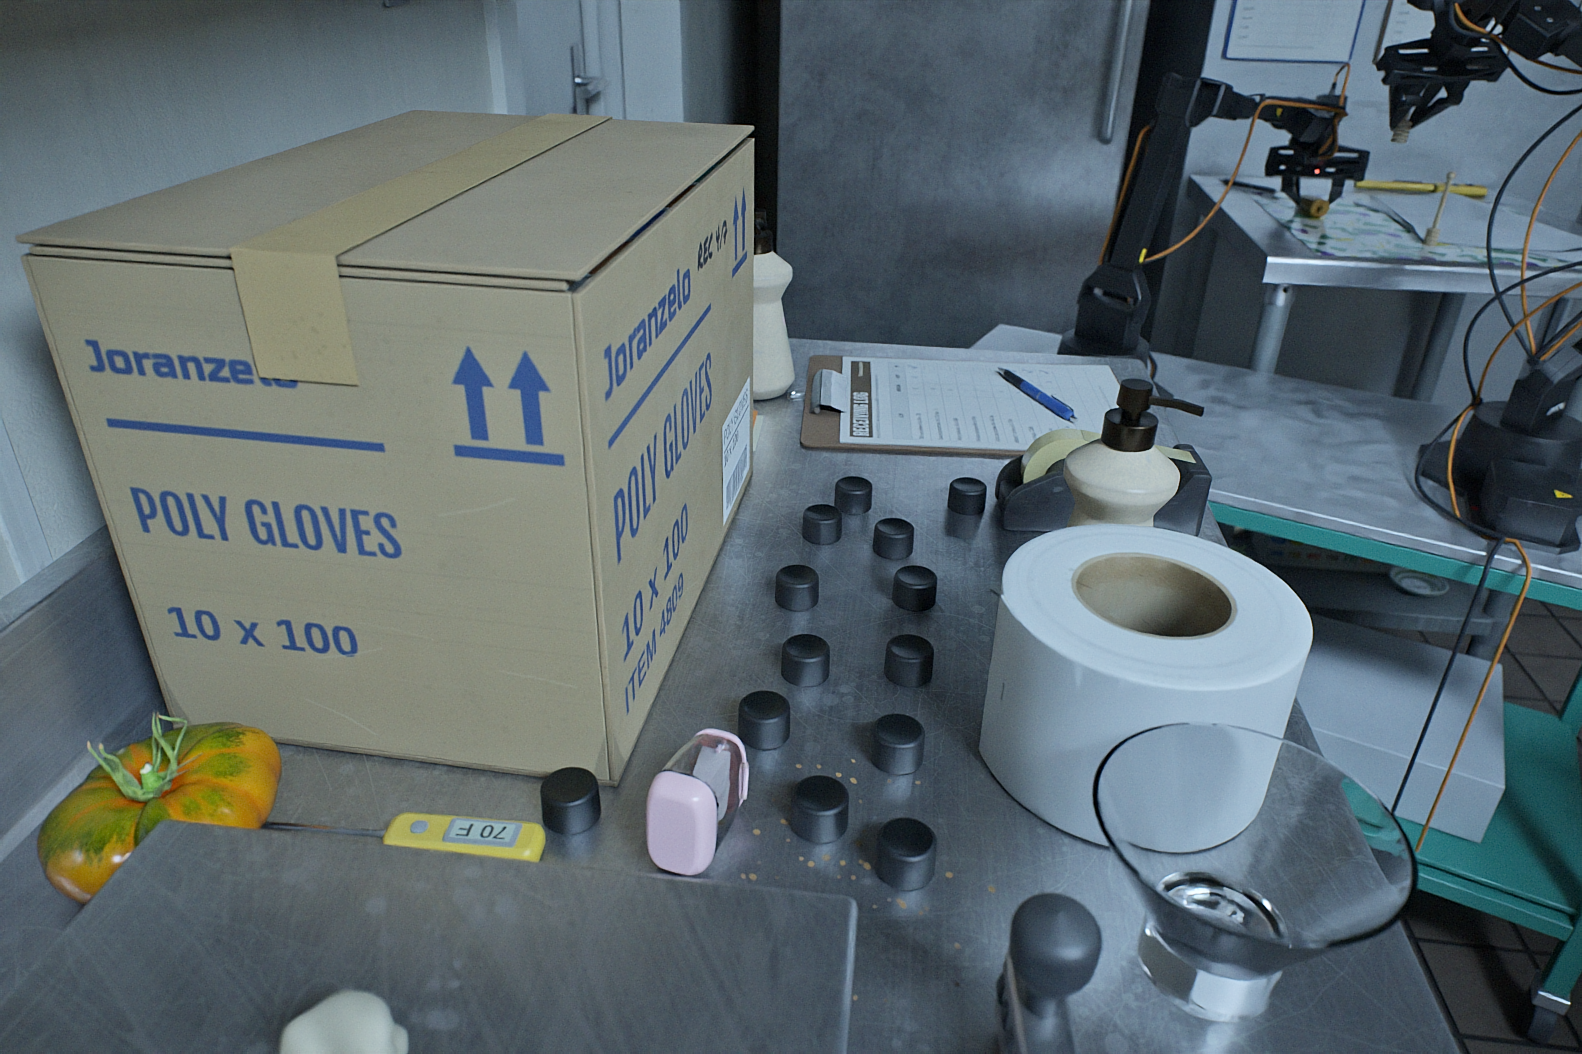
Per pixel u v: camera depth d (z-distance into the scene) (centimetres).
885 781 58.5
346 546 52.8
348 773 58.2
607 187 58.5
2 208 56.3
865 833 55.1
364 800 56.5
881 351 117.5
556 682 54.8
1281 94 204.1
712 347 70.6
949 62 210.6
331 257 45.4
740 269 77.4
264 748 52.9
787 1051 37.0
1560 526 120.4
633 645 58.2
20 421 58.5
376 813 55.7
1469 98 200.5
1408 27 195.5
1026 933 38.7
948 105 214.4
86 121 61.4
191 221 50.4
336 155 64.9
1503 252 162.9
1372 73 200.5
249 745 52.4
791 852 53.9
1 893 50.7
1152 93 248.2
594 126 75.7
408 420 48.8
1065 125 213.4
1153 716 50.1
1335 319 222.7
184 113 69.5
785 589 72.2
